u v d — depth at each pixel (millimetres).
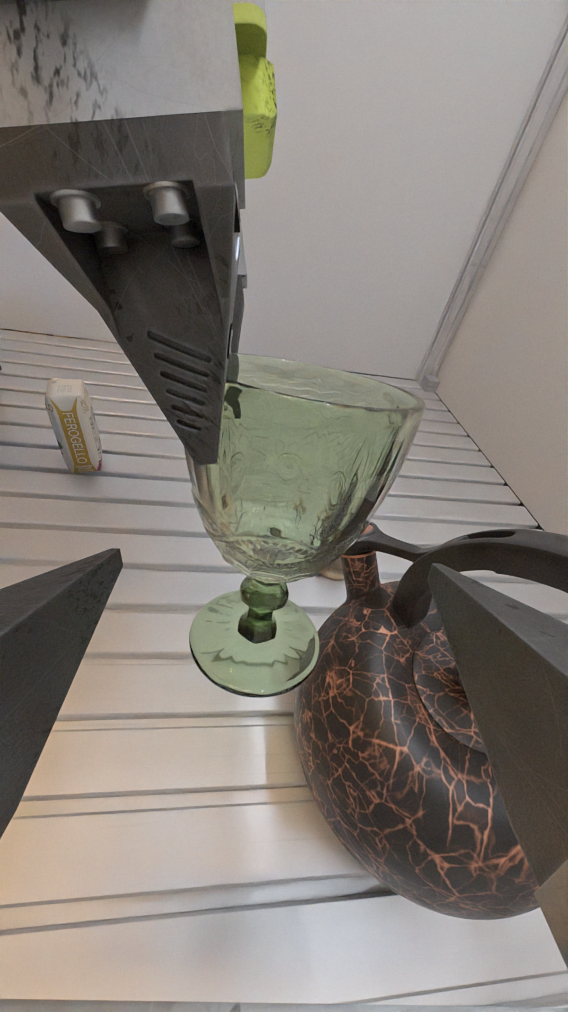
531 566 136
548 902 55
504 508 508
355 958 193
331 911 204
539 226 525
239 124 52
